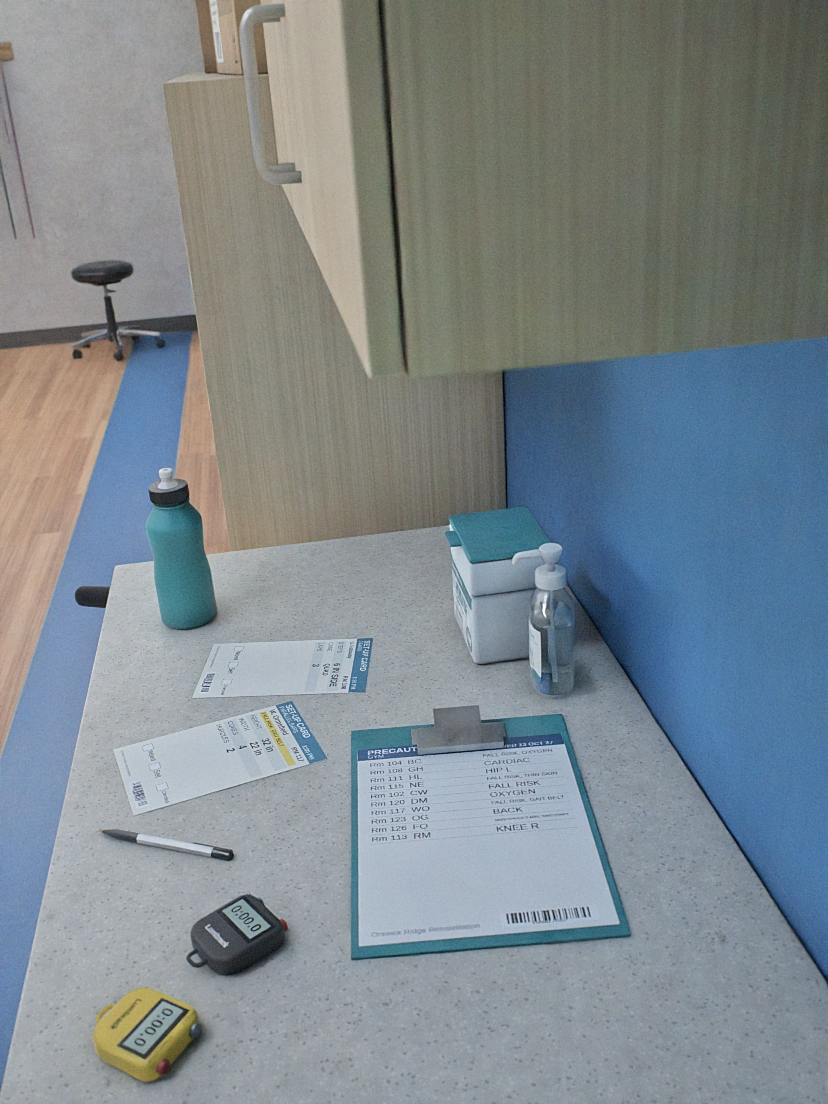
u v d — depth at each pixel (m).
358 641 1.378
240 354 1.659
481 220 0.529
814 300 0.572
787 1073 0.775
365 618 1.435
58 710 2.981
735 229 0.550
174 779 1.137
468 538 1.294
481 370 0.559
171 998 0.849
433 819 1.048
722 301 0.564
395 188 0.520
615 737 1.157
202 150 1.537
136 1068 0.796
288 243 1.606
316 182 0.761
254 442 1.718
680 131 0.527
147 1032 0.818
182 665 1.353
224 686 1.300
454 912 0.934
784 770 0.884
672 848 0.995
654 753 1.127
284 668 1.329
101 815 1.092
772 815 0.918
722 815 1.032
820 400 0.755
